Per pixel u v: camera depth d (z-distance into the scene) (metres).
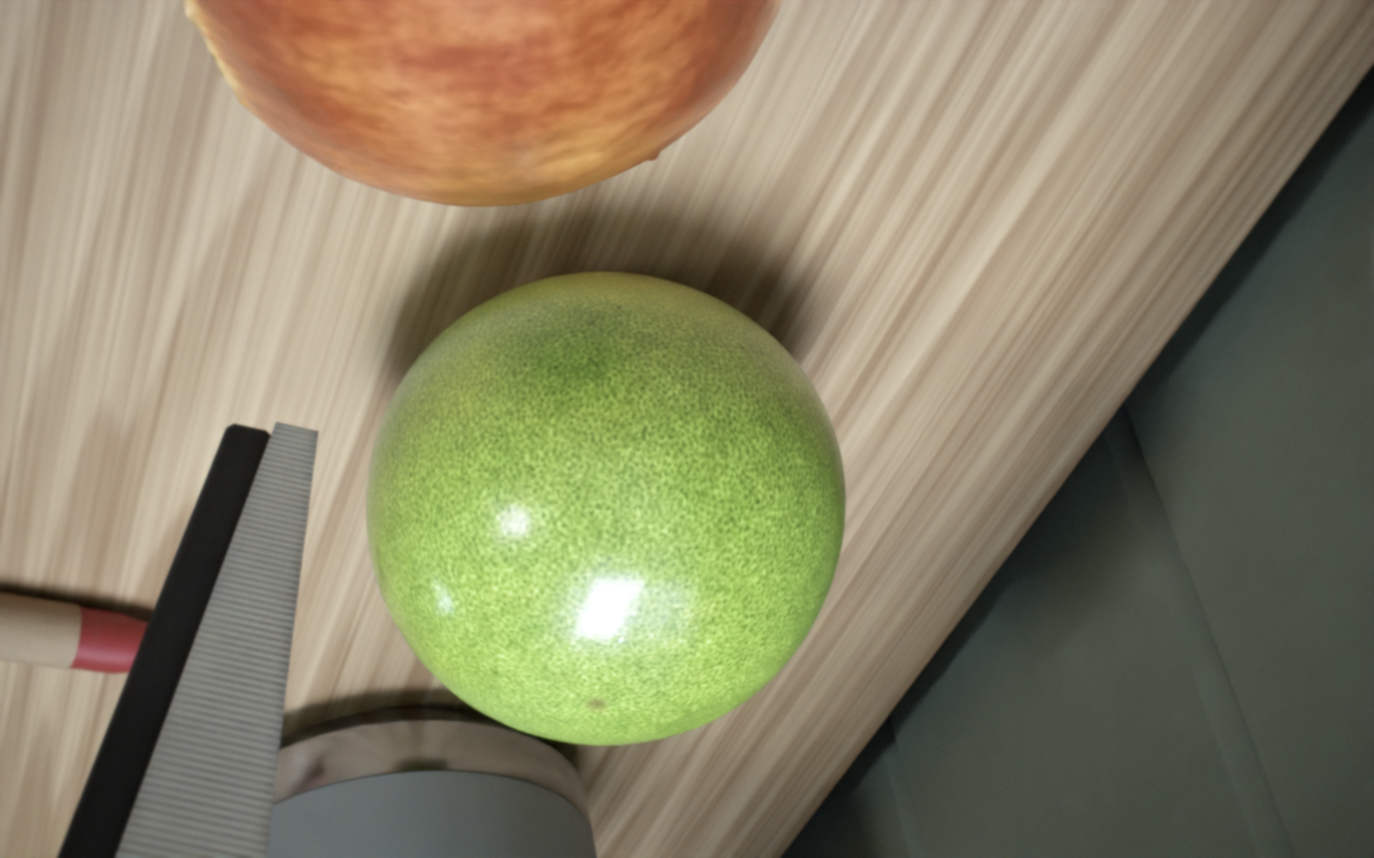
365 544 0.369
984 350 0.356
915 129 0.311
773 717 0.442
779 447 0.292
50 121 0.281
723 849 0.487
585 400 0.283
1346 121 0.339
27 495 0.342
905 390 0.361
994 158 0.319
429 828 0.388
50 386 0.322
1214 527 0.365
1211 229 0.341
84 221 0.296
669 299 0.300
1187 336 0.377
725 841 0.484
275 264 0.310
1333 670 0.332
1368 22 0.309
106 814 0.069
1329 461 0.337
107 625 0.364
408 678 0.406
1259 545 0.353
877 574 0.405
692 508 0.282
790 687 0.434
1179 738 0.369
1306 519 0.341
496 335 0.294
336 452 0.347
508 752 0.407
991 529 0.400
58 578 0.362
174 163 0.291
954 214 0.327
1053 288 0.346
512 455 0.282
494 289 0.323
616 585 0.281
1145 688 0.380
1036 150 0.319
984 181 0.322
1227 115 0.320
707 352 0.292
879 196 0.321
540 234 0.315
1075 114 0.314
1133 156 0.324
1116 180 0.327
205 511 0.083
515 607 0.284
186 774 0.070
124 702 0.073
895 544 0.398
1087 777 0.395
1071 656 0.404
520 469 0.281
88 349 0.317
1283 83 0.316
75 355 0.318
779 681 0.431
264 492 0.084
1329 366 0.339
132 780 0.071
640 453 0.281
